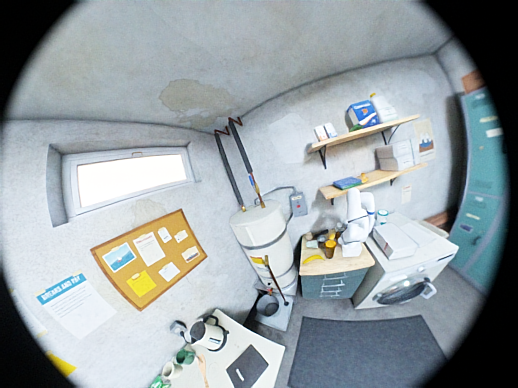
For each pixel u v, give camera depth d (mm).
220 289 534
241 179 1094
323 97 422
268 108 705
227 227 867
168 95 267
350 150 476
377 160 341
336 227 630
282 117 684
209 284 489
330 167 622
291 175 823
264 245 589
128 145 273
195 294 366
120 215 199
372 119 207
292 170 806
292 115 634
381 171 300
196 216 637
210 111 612
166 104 317
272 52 179
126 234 199
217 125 866
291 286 666
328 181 663
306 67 261
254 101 654
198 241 583
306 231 879
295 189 801
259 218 582
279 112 677
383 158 271
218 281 561
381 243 222
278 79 405
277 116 701
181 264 402
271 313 557
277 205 686
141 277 177
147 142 386
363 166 441
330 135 410
